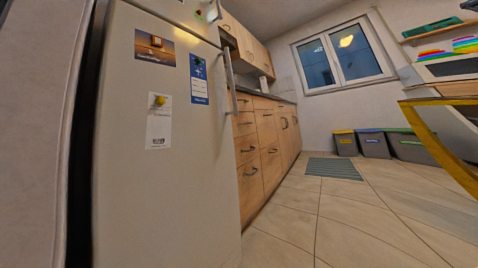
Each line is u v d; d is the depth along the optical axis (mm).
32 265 138
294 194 929
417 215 605
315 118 2042
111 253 221
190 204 366
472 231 575
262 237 592
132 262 238
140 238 262
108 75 307
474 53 991
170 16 495
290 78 2425
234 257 427
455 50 1111
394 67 1384
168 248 293
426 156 1054
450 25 1156
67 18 234
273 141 1077
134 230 260
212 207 416
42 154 173
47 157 176
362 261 430
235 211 486
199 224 368
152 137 343
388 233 518
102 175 253
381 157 1215
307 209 730
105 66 308
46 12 212
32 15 197
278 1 1842
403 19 1357
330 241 497
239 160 681
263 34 2649
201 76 531
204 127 477
